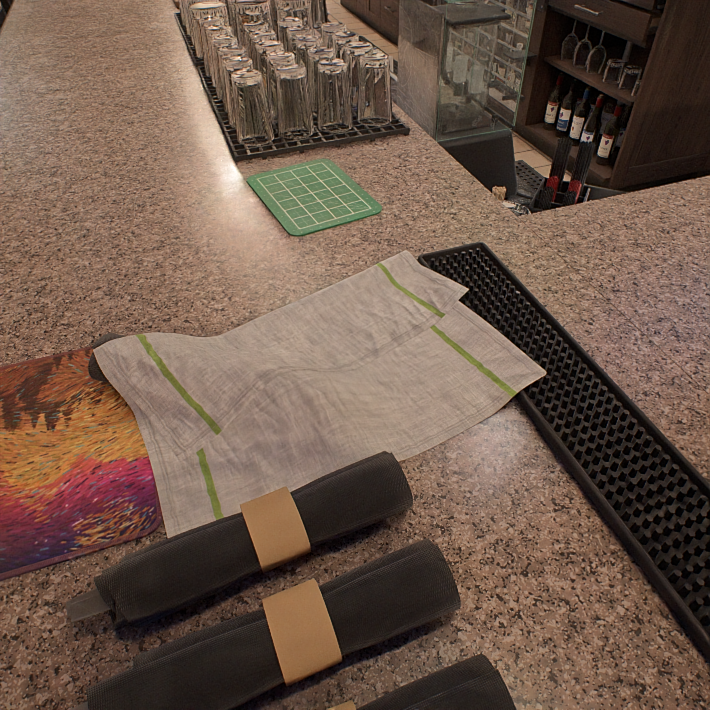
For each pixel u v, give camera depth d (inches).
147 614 13.28
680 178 113.70
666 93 96.47
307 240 26.74
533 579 14.74
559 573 14.84
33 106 40.19
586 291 23.47
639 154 103.65
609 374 20.01
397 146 34.07
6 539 15.78
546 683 12.98
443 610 13.26
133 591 13.23
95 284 24.56
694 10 87.65
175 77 44.06
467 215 28.08
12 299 23.91
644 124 99.37
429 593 13.12
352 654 13.52
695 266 24.57
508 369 19.49
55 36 53.27
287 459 17.35
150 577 13.41
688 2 86.39
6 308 23.47
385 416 18.58
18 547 15.60
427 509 16.29
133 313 23.06
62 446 18.09
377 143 34.44
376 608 12.84
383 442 17.72
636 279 23.99
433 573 13.32
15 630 14.09
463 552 15.32
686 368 20.14
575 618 14.01
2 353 21.48
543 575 14.81
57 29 55.07
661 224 27.09
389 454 15.79
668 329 21.66
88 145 35.14
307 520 14.58
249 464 17.44
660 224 27.09
